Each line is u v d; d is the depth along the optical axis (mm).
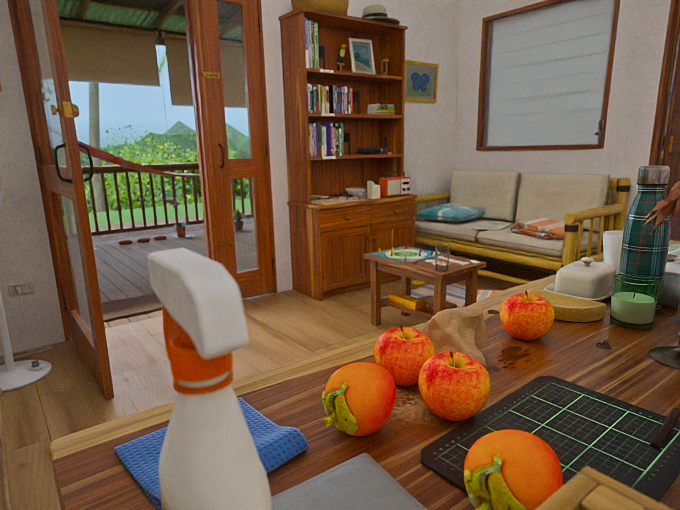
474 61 4186
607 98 3371
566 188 3464
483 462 376
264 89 3223
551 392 599
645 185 836
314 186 3586
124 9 5352
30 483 1577
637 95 3229
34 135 2492
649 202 834
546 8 3687
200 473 248
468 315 702
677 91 3184
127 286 3823
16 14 2408
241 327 235
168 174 5008
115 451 497
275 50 3229
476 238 3608
